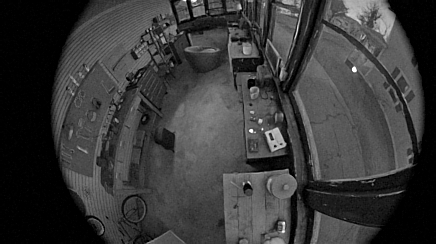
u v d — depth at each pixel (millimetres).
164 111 2057
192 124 1874
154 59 2053
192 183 1345
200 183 1351
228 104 2061
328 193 308
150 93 1669
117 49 856
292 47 637
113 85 970
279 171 711
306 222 387
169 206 1082
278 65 978
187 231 848
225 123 1862
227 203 602
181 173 1421
